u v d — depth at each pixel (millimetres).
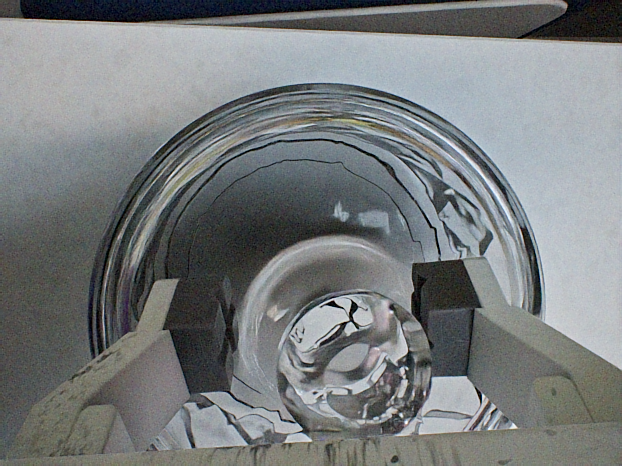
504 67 213
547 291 222
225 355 103
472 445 61
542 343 84
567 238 221
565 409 73
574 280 223
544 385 76
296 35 203
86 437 75
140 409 92
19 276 198
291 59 203
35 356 201
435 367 102
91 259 201
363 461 61
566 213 220
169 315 98
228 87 201
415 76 209
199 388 104
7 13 1035
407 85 209
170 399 99
